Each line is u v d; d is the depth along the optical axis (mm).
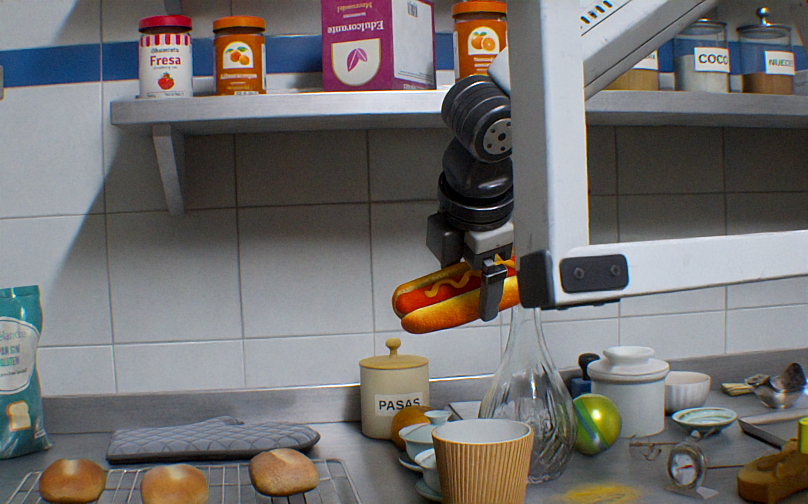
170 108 1118
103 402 1388
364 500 1066
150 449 1221
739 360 1537
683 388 1349
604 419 1154
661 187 1514
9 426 1219
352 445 1307
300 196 1431
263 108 1134
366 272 1454
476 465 896
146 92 1201
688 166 1519
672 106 1210
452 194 801
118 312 1403
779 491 958
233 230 1420
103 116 1379
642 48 737
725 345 1553
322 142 1430
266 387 1431
